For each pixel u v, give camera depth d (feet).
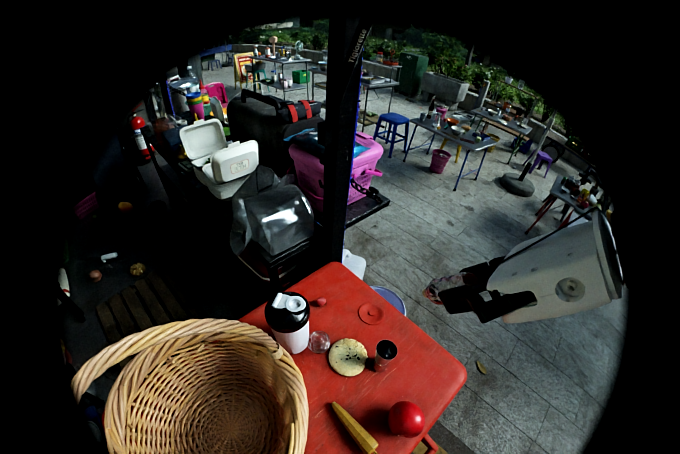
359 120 10.615
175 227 5.244
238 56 14.011
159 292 4.112
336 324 2.030
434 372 1.851
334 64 1.431
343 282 2.294
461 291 0.897
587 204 6.238
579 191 6.629
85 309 3.873
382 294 4.781
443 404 1.720
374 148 2.700
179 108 6.984
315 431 1.560
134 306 3.906
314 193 2.819
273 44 12.325
